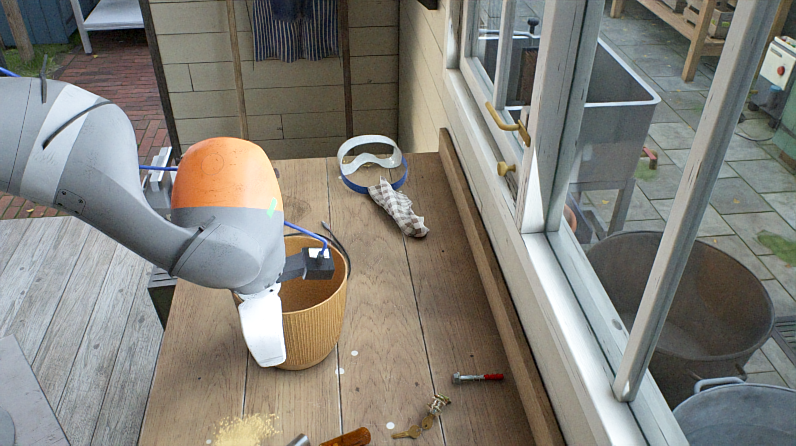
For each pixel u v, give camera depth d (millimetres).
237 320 1165
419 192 1509
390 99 2683
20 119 622
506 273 1152
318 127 2722
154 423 984
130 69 4249
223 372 1067
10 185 649
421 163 1615
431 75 1826
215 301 1205
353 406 1015
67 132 641
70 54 4460
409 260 1308
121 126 678
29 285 2524
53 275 2572
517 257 1072
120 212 664
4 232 2799
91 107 663
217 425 983
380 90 2653
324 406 1015
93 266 2620
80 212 676
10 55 4432
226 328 1149
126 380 2147
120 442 1953
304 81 2590
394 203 1391
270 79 2567
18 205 2969
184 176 715
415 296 1224
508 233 1118
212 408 1008
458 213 1442
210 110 2616
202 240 679
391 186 1501
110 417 2026
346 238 1364
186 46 2446
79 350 2252
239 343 1120
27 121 625
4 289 2502
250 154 726
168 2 2343
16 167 632
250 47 2479
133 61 4359
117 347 2267
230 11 2278
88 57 4417
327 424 987
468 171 1413
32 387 1180
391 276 1267
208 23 2403
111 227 676
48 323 2356
